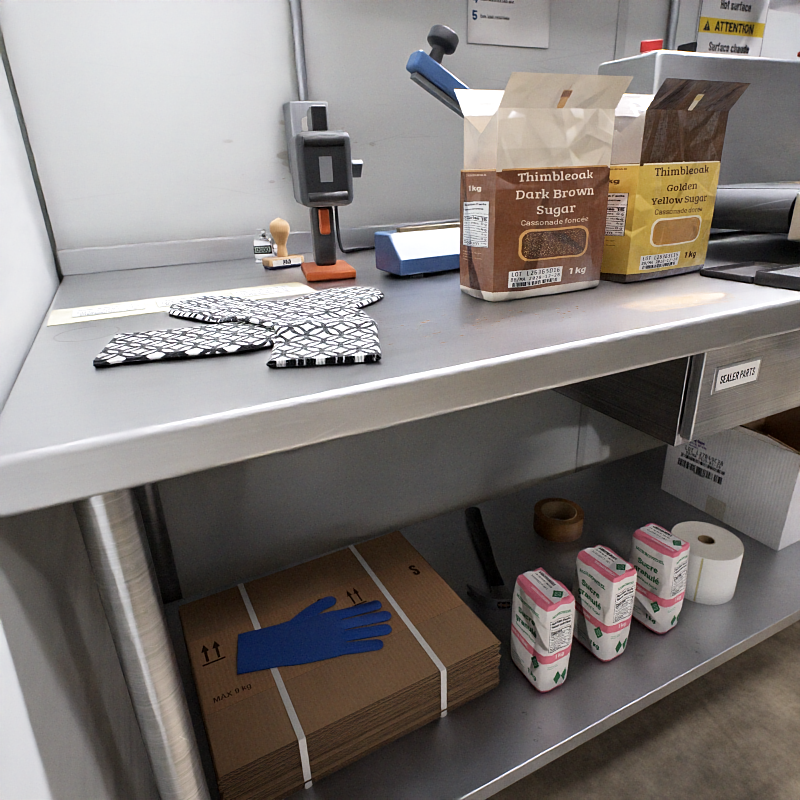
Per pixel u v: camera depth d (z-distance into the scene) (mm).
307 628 917
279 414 370
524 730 845
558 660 881
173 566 1117
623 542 1256
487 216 595
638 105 719
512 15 1127
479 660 873
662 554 952
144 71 894
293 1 934
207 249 995
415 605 962
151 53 890
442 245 793
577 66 1233
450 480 1459
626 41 1268
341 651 870
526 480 1586
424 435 1375
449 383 423
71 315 631
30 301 620
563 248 626
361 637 897
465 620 927
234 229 1029
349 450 1293
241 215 1027
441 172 1172
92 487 332
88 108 877
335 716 771
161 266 973
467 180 617
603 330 501
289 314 551
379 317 575
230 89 954
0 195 579
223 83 947
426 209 1184
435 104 1120
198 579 1228
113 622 415
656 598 982
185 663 984
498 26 1121
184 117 938
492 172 574
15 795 282
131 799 583
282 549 1299
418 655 863
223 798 710
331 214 802
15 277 565
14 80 828
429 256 777
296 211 1068
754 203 752
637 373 692
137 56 883
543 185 593
